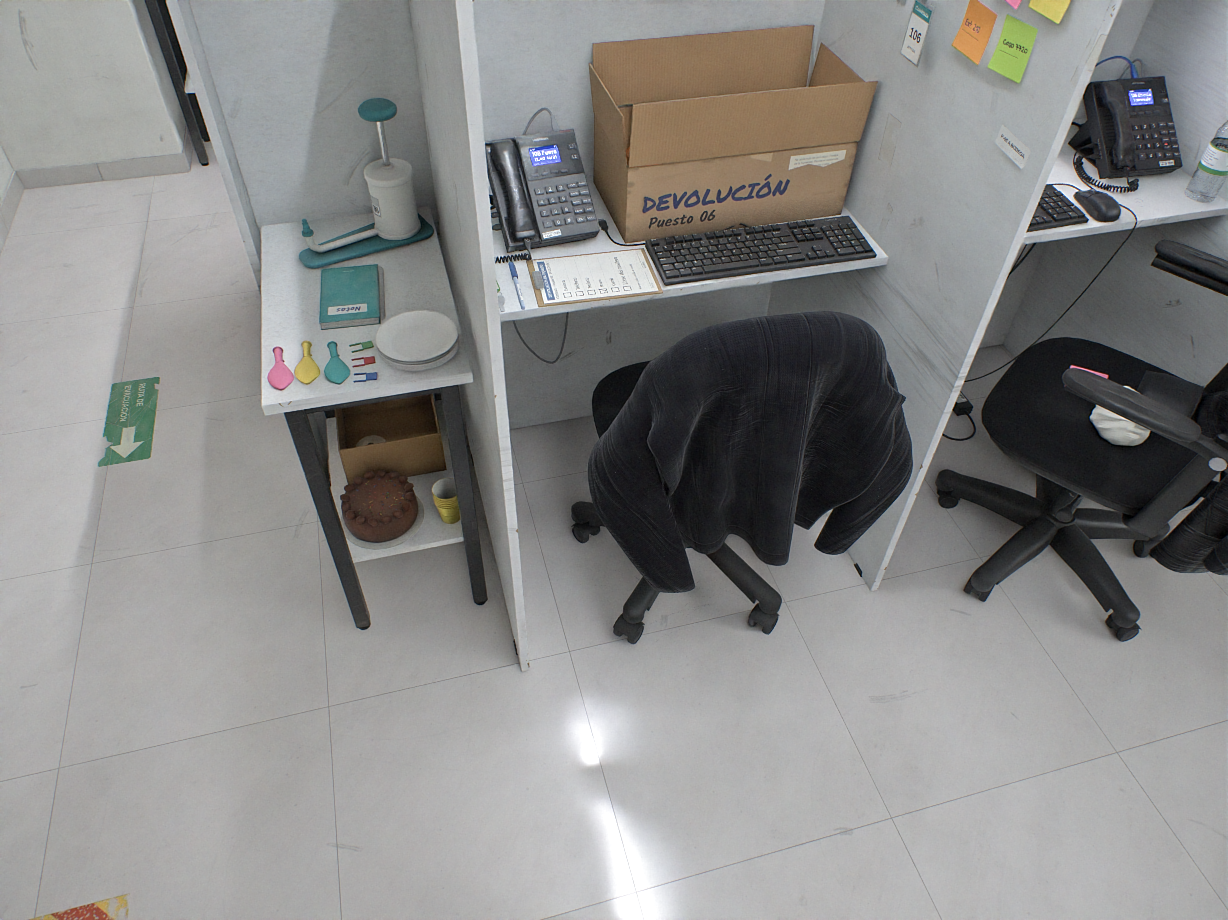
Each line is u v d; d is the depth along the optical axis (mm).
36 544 2113
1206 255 1849
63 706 1825
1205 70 1920
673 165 1653
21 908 1557
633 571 2102
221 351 2628
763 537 1471
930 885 1622
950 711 1867
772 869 1634
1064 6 1198
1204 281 1836
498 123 1797
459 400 1566
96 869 1605
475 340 1489
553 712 1843
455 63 1024
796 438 1359
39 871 1600
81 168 3242
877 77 1667
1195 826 1710
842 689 1897
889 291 1760
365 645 1943
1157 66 2033
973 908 1596
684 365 1304
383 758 1764
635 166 1629
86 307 2760
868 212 1784
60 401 2461
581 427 2440
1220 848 1681
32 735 1780
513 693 1871
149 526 2160
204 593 2028
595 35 1724
